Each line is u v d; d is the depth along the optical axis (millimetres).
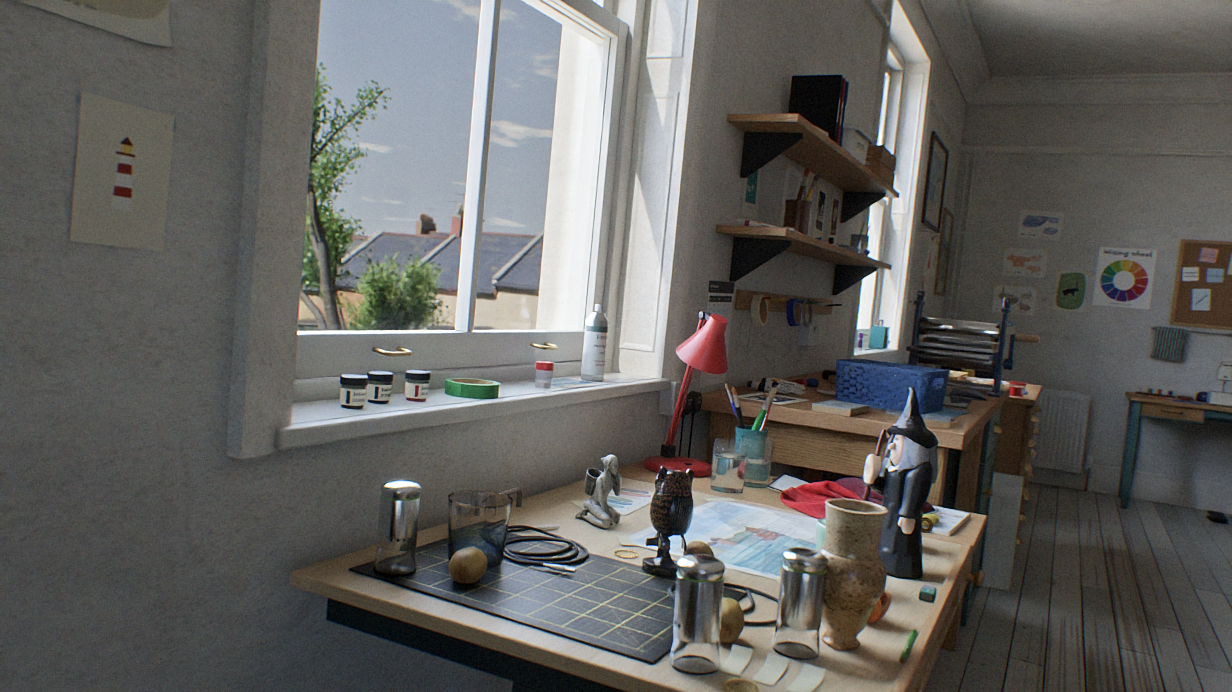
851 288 4117
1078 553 4767
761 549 1496
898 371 2485
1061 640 3425
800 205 2806
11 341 871
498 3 1742
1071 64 6236
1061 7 5138
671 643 1059
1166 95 6347
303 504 1237
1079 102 6608
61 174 895
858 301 4165
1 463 876
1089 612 3794
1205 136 6280
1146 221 6446
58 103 885
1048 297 6735
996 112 6870
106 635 996
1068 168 6660
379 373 1426
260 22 1072
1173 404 5923
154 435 1021
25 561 907
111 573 993
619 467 2127
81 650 972
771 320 3073
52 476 922
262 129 1074
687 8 2207
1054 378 6727
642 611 1155
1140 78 6330
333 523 1294
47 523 923
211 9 1024
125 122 947
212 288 1067
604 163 2197
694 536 1537
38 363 896
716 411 2406
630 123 2253
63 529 938
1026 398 4014
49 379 908
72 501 944
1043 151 6713
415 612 1099
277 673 1230
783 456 2363
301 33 1119
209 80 1032
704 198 2409
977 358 3149
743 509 1765
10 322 868
